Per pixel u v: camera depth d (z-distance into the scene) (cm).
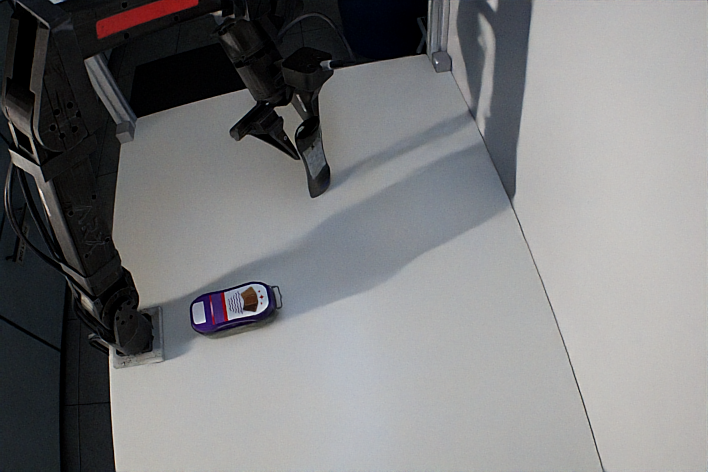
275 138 59.9
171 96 192.2
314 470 54.6
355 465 54.7
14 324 109.6
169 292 67.1
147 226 72.8
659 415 38.3
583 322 53.1
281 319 64.2
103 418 130.0
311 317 64.1
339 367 60.7
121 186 77.1
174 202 74.6
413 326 62.6
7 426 95.6
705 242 29.5
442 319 62.8
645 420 40.9
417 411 57.4
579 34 40.0
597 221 45.8
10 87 34.1
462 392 58.0
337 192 73.2
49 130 33.8
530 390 57.4
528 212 64.3
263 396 59.4
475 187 72.1
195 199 74.5
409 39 185.7
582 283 51.8
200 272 68.3
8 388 100.4
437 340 61.5
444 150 75.7
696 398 32.3
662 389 37.6
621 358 45.0
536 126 55.3
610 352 47.3
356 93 82.9
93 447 125.6
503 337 61.0
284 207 72.6
